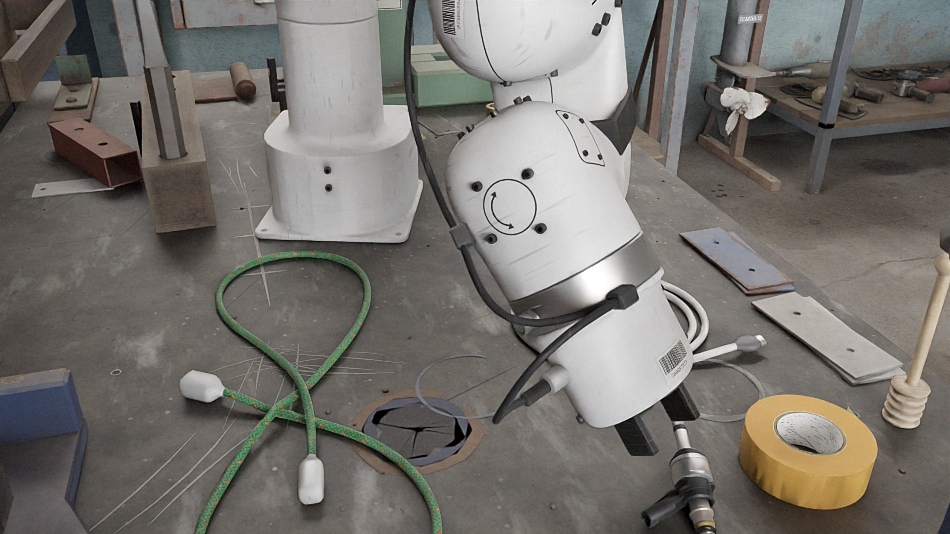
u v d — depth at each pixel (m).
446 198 0.769
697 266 0.655
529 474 0.445
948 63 3.579
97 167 0.786
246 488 0.435
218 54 2.804
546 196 0.377
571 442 0.468
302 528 0.411
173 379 0.519
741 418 0.488
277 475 0.444
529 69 0.377
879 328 2.212
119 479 0.441
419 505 0.425
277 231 0.692
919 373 0.470
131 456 0.456
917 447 0.468
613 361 0.393
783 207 2.900
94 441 0.467
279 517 0.417
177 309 0.592
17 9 1.027
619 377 0.394
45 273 0.638
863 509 0.425
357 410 0.492
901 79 3.101
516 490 0.435
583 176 0.382
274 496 0.430
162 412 0.490
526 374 0.359
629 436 0.417
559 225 0.379
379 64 0.674
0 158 0.849
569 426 0.481
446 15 0.369
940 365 2.064
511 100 0.458
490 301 0.381
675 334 0.413
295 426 0.479
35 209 0.741
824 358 0.541
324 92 0.649
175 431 0.475
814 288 0.625
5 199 0.760
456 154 0.398
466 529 0.411
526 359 0.540
